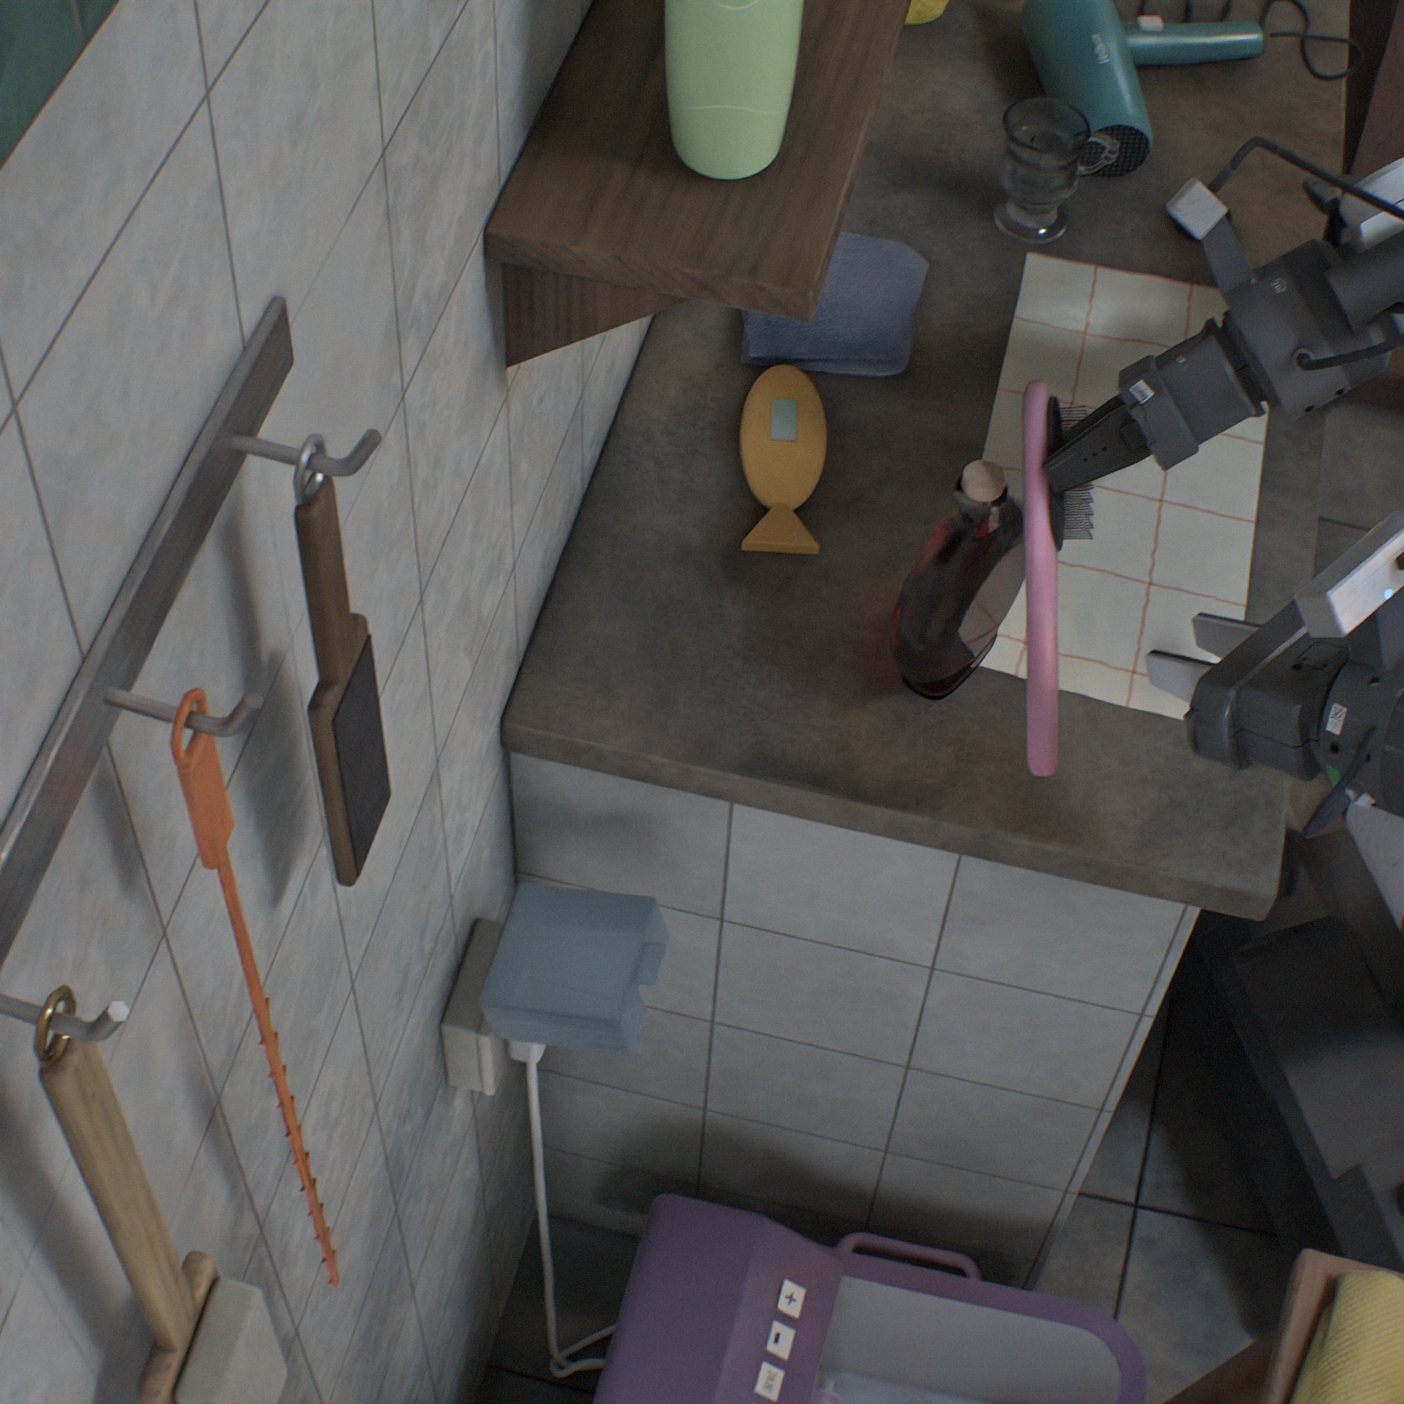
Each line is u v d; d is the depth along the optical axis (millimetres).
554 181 1160
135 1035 882
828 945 1589
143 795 837
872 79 1218
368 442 810
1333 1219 1908
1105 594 1519
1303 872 2087
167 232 736
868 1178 1867
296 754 1025
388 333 1019
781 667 1479
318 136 861
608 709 1457
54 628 720
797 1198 1932
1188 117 1830
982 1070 1675
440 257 1074
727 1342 1698
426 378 1100
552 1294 1972
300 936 1096
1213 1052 2101
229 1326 918
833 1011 1660
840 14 1253
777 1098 1792
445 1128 1572
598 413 1552
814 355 1624
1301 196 1776
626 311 1200
